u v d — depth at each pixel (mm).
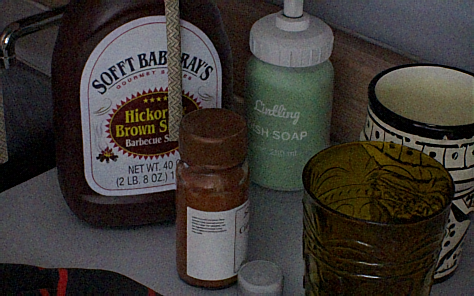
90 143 641
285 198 718
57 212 695
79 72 621
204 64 641
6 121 945
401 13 827
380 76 621
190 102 646
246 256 632
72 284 579
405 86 638
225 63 652
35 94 899
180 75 627
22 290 584
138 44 620
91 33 612
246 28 806
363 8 852
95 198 658
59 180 672
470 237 684
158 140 648
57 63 630
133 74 626
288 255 663
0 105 627
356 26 864
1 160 645
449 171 584
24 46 910
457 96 637
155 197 664
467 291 635
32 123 915
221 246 611
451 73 634
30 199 707
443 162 581
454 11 790
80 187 656
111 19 610
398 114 643
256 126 706
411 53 834
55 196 711
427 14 809
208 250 611
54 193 714
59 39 630
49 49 906
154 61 627
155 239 673
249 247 669
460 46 798
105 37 614
